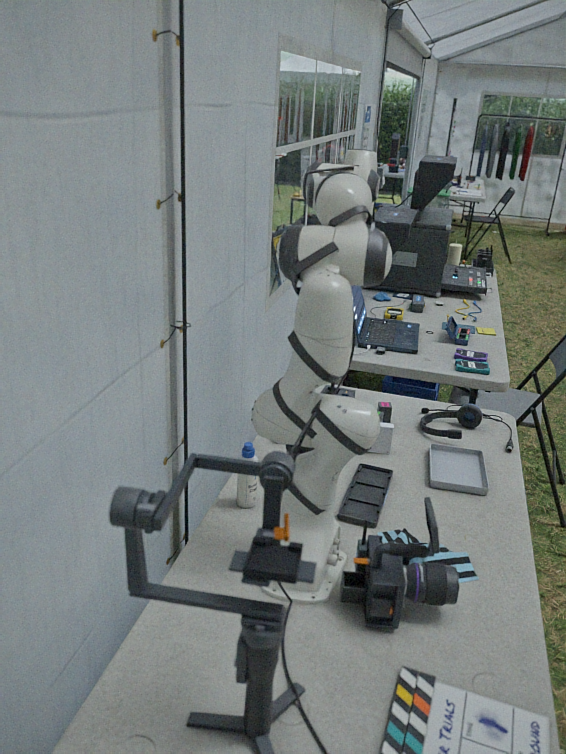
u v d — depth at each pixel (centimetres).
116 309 114.3
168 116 120.6
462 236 865.4
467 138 925.7
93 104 97.2
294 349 117.9
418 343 266.8
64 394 101.7
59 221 93.5
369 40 323.6
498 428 200.9
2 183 81.1
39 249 90.0
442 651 118.5
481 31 717.1
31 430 94.6
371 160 155.4
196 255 145.7
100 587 125.2
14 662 100.1
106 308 110.7
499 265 722.3
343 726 103.3
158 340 133.6
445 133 931.0
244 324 190.2
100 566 123.8
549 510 289.7
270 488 95.3
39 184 88.0
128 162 110.3
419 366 243.9
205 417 170.0
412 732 101.2
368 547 127.8
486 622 125.7
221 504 156.4
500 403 285.1
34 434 95.5
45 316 93.6
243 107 162.1
